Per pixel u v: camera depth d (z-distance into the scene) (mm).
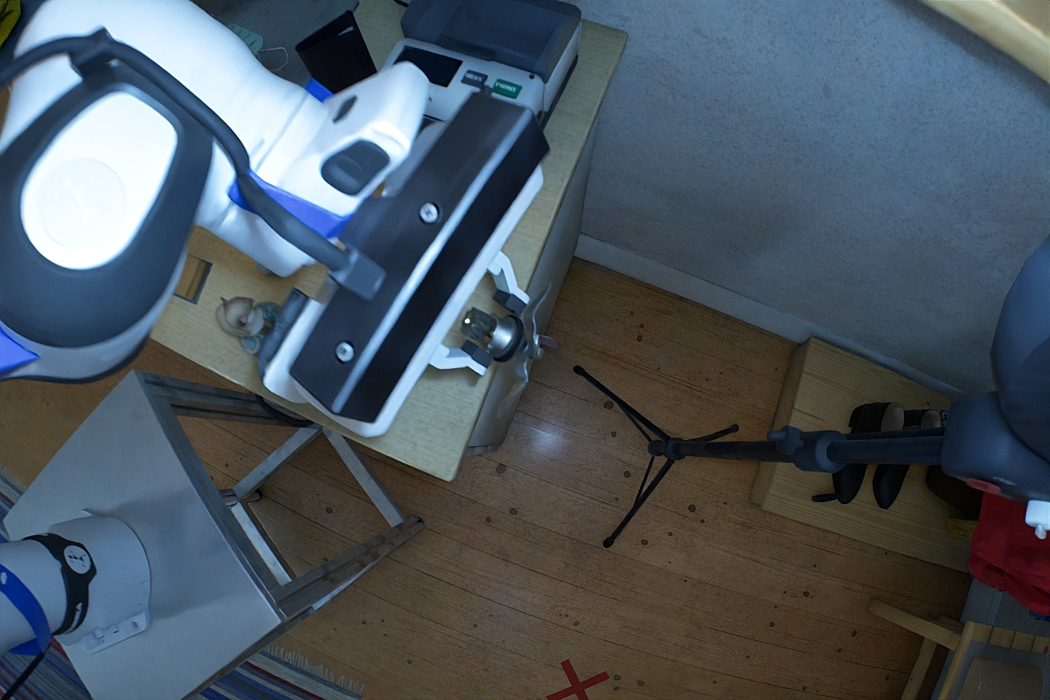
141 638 527
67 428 1389
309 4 605
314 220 227
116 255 150
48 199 131
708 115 747
